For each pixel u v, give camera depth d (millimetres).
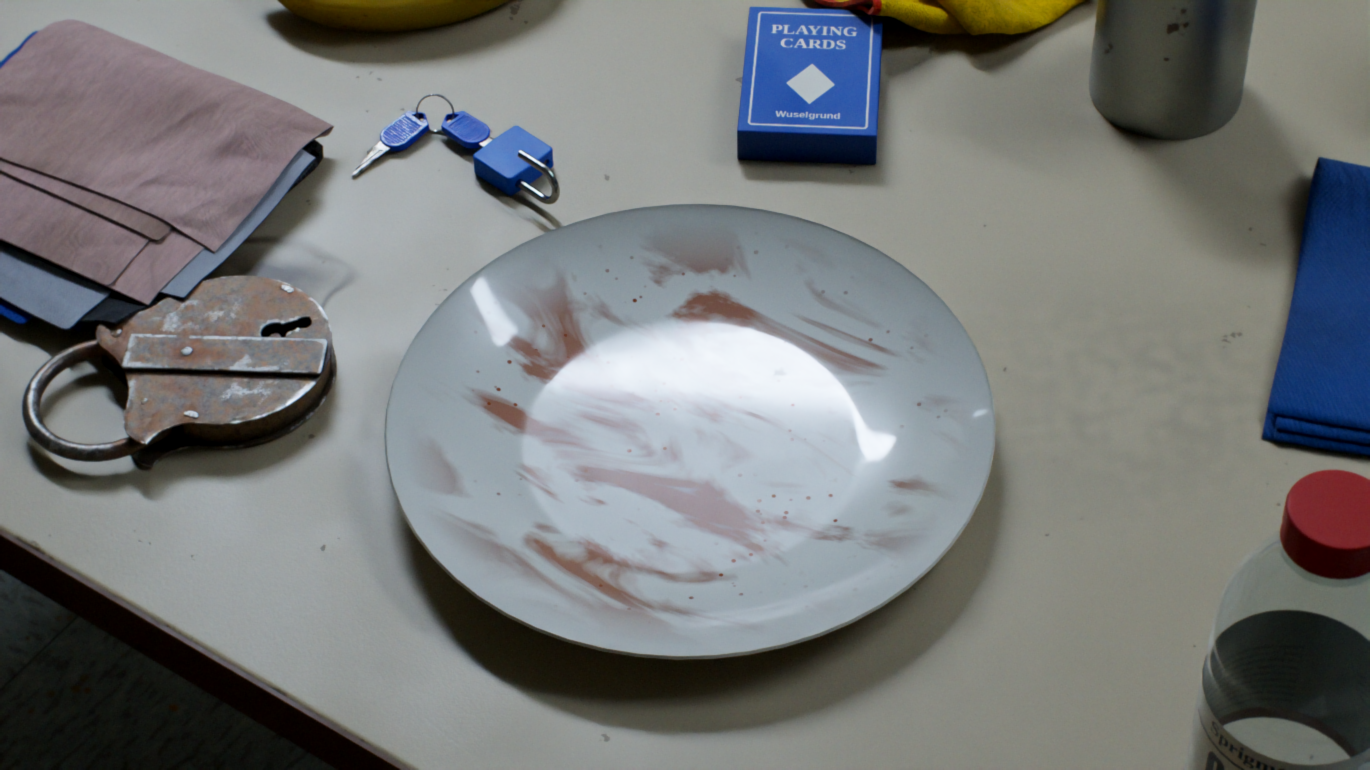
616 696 1120
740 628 1121
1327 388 1215
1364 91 1357
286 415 1215
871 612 1119
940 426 1195
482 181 1327
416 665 1133
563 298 1255
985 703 1114
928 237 1295
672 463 1197
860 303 1246
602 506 1182
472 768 1098
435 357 1224
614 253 1269
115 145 1305
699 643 1113
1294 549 900
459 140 1337
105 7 1420
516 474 1194
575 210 1312
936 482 1173
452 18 1398
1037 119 1348
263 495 1196
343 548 1175
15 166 1300
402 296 1276
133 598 1159
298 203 1319
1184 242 1289
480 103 1365
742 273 1264
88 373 1247
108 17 1415
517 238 1300
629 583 1149
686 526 1173
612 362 1238
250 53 1394
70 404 1235
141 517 1189
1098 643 1133
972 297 1268
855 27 1368
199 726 2031
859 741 1103
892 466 1188
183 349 1226
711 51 1387
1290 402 1211
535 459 1200
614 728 1110
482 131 1339
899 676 1124
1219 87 1319
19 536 1184
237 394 1212
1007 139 1339
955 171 1325
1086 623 1140
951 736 1104
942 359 1218
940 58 1380
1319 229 1279
